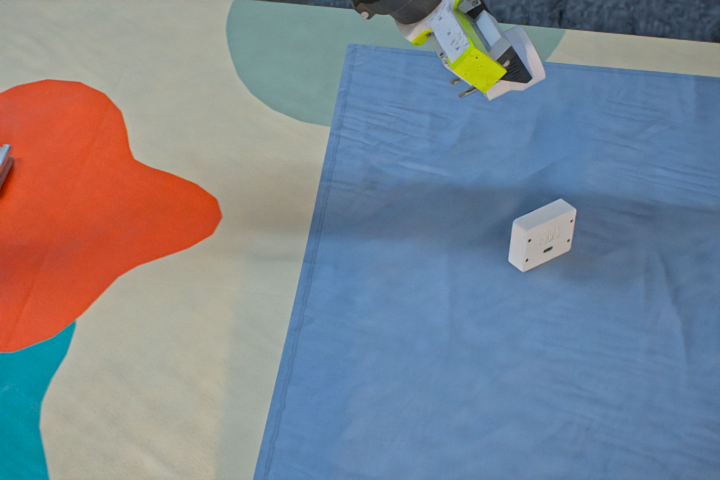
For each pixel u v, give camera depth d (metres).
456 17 1.119
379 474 1.211
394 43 1.711
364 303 1.368
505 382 1.297
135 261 1.403
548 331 1.348
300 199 1.484
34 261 1.398
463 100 1.626
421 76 1.659
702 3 2.027
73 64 1.654
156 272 1.392
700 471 1.226
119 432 1.237
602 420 1.266
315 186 1.501
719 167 1.548
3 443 1.223
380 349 1.323
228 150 1.542
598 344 1.337
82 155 1.527
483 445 1.239
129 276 1.387
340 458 1.223
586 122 1.602
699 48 1.726
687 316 1.370
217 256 1.413
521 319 1.359
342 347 1.323
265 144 1.552
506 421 1.261
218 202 1.476
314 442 1.235
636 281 1.405
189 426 1.245
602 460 1.231
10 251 1.408
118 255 1.409
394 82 1.648
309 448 1.230
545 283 1.399
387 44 1.709
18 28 1.707
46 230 1.433
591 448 1.241
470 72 1.091
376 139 1.565
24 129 1.558
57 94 1.609
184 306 1.358
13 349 1.307
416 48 1.704
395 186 1.504
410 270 1.406
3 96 1.602
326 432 1.244
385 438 1.241
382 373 1.300
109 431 1.238
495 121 1.597
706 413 1.277
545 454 1.234
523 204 1.489
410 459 1.224
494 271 1.409
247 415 1.257
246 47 1.693
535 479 1.213
